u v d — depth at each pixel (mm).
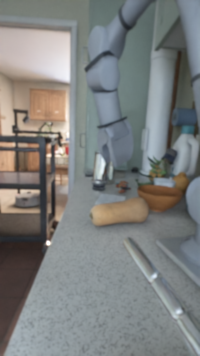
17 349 181
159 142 1126
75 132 2016
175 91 1276
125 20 422
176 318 61
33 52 3464
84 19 1804
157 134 1118
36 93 5225
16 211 2853
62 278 274
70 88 1925
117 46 476
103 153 623
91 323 210
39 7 1769
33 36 2886
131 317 219
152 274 78
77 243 365
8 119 5224
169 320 218
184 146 789
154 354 182
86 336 196
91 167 1494
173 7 616
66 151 3358
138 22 1301
